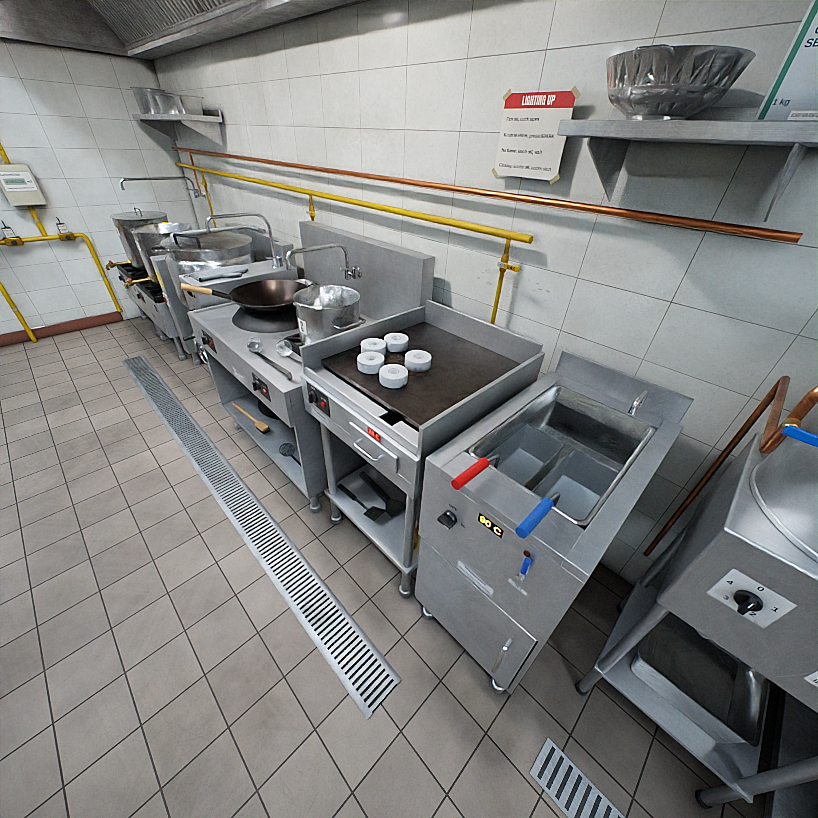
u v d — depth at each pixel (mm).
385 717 1215
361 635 1407
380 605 1505
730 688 1137
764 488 769
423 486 1009
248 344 1577
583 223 1191
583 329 1328
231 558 1643
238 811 1033
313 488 1714
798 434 597
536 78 1125
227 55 2206
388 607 1500
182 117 2357
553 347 1441
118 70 2848
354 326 1470
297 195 2264
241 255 2305
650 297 1140
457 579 1081
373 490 1700
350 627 1432
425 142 1485
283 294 2000
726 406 1111
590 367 1230
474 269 1559
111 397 2574
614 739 1194
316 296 1639
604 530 787
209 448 2197
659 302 1128
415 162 1557
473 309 1646
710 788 1059
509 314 1524
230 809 1035
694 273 1040
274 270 2173
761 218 905
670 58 699
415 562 1426
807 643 695
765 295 954
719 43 843
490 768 1126
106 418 2388
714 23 836
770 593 706
